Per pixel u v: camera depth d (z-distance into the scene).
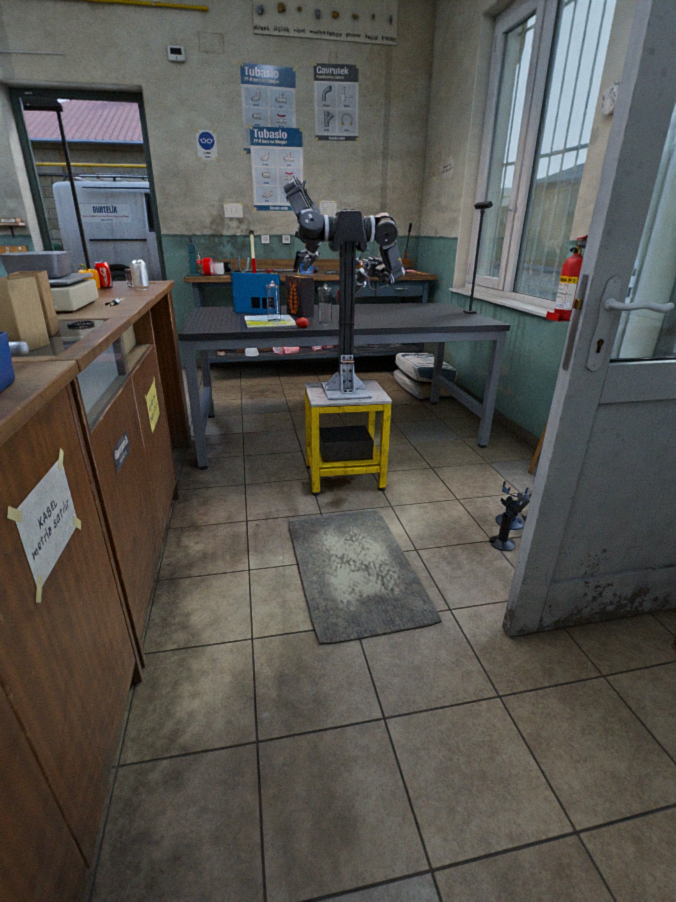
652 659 1.381
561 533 1.298
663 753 1.126
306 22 3.379
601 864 0.923
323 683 1.304
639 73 0.835
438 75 3.558
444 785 1.061
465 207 3.382
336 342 2.307
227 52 3.375
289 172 3.784
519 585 1.365
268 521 2.033
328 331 2.265
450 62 3.353
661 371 1.129
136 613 1.305
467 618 1.529
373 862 0.927
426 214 3.999
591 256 0.986
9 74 3.187
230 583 1.673
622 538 1.379
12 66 3.172
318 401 2.053
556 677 1.325
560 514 1.266
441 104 3.550
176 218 3.767
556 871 0.913
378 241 1.916
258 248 3.983
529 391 2.740
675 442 1.257
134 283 2.002
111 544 1.149
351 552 1.827
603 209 0.943
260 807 1.019
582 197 2.195
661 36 0.815
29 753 0.668
